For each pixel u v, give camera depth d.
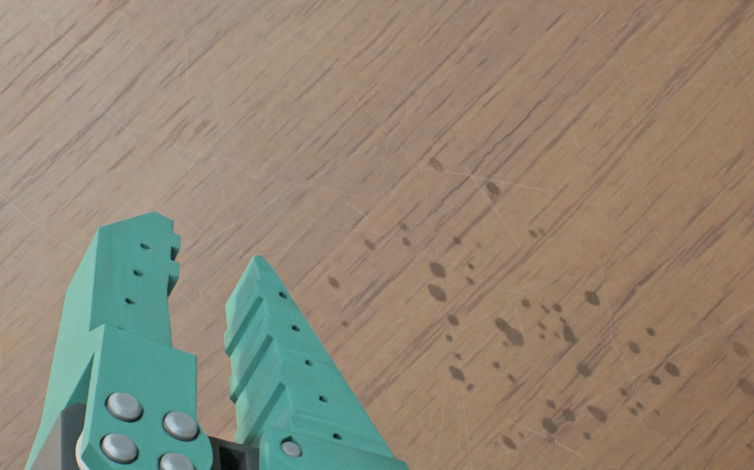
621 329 0.578
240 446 0.363
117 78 0.589
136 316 0.382
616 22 0.592
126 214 0.583
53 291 0.580
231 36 0.591
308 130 0.587
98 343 0.358
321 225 0.583
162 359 0.359
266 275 0.415
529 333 0.578
